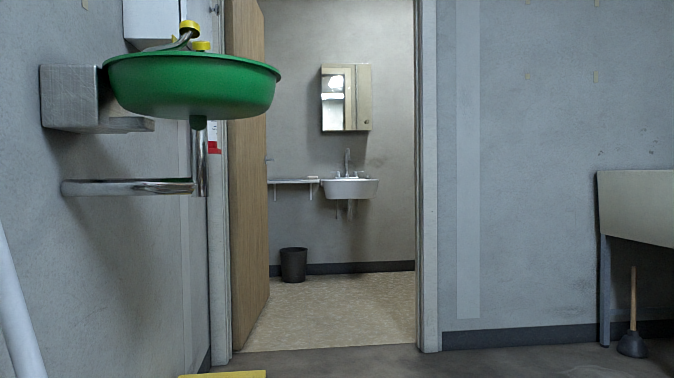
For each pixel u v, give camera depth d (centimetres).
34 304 66.7
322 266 381.3
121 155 102.2
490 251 219.7
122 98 68.8
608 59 222.1
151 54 62.8
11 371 60.9
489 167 217.8
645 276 229.4
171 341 141.1
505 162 218.6
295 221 377.5
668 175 178.0
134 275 109.2
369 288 335.5
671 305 231.7
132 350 106.8
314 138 376.3
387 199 385.4
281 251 354.8
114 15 99.6
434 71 211.4
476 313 220.2
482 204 218.2
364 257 385.4
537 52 218.0
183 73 64.2
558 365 201.4
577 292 225.6
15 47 63.2
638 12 222.8
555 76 219.5
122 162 102.7
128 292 104.9
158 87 64.8
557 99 220.1
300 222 378.0
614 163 224.9
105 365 91.4
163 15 105.2
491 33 215.0
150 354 120.2
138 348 111.0
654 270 229.8
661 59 225.2
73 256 78.8
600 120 223.0
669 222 178.8
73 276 78.7
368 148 381.7
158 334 127.7
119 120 73.8
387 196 385.3
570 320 225.9
